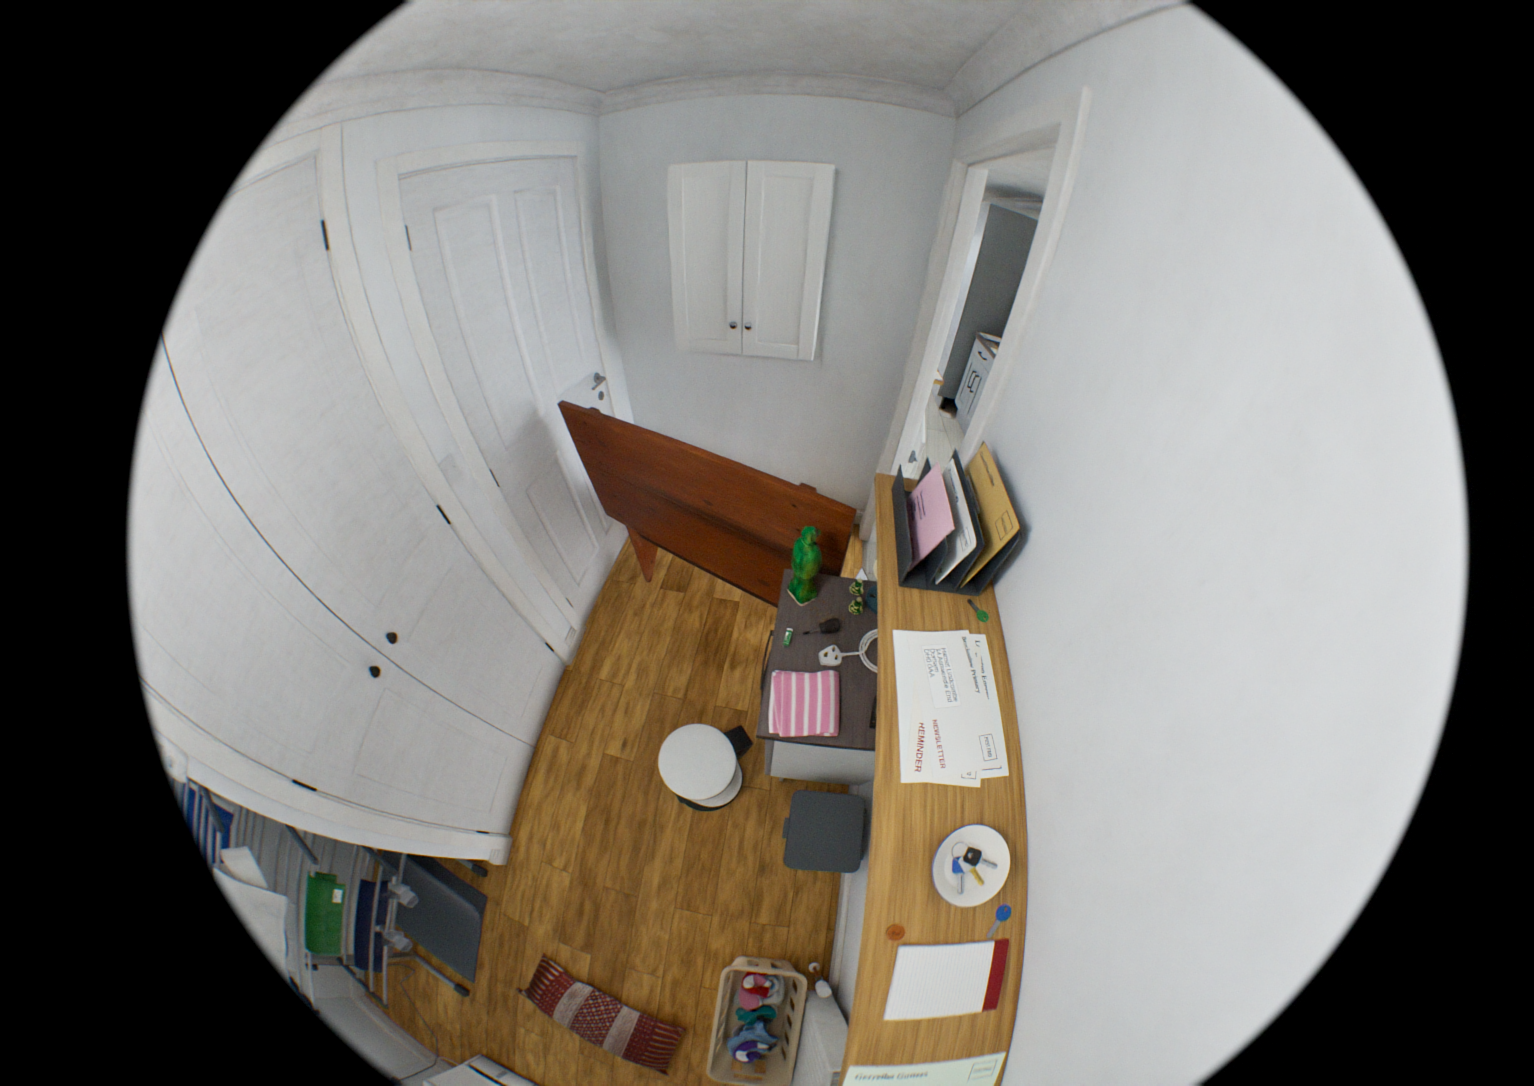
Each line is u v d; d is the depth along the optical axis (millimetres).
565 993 622
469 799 902
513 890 927
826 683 825
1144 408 301
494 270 784
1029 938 266
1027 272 512
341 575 501
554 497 1453
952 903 302
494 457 1047
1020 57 284
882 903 322
